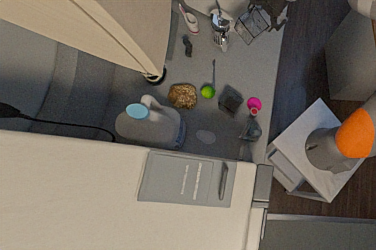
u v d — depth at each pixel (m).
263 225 0.708
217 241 0.459
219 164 0.472
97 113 0.714
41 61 0.637
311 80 2.116
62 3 0.238
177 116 0.706
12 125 0.608
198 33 0.881
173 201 0.428
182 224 0.436
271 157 1.537
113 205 0.399
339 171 1.036
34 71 0.627
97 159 0.399
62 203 0.385
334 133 0.879
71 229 0.385
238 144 0.901
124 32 0.246
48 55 0.648
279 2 0.571
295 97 2.023
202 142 0.845
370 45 1.535
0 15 0.290
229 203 0.472
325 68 2.201
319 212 1.988
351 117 0.657
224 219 0.470
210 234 0.456
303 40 2.133
